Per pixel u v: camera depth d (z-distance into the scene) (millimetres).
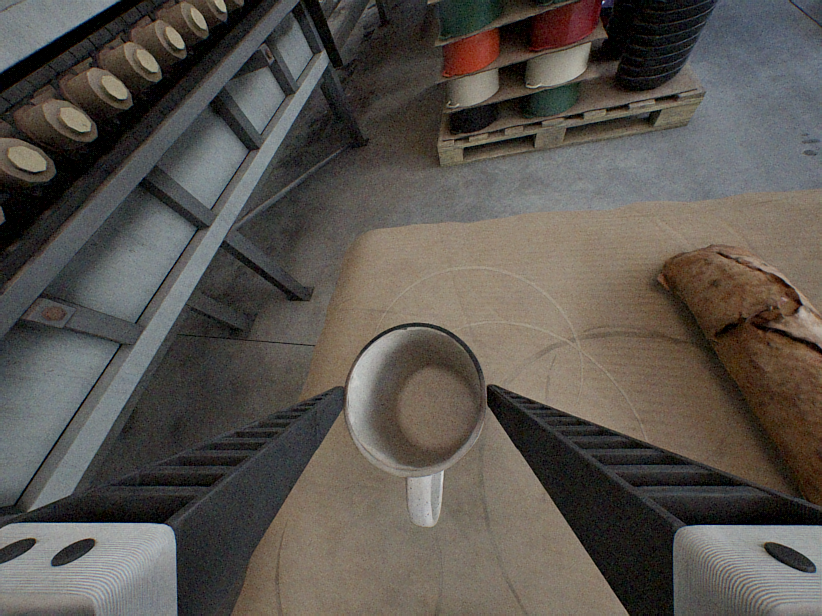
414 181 1598
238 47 728
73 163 664
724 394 180
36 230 436
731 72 1276
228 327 1477
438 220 1388
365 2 2608
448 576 178
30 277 409
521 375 222
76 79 439
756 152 1051
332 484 226
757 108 1142
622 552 56
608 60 1364
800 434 143
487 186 1399
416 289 295
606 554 61
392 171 1712
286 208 1878
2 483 578
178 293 839
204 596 54
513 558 173
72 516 55
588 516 67
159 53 540
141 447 1264
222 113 1001
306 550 209
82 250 682
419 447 211
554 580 163
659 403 188
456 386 228
